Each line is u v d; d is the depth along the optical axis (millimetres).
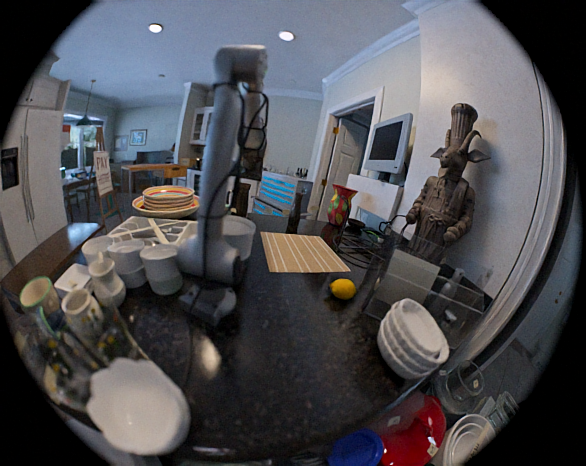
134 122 3054
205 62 1587
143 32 593
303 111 2653
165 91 2478
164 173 2058
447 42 258
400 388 168
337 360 236
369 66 1085
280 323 305
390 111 962
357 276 520
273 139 2939
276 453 83
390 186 797
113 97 1990
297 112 2682
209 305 276
